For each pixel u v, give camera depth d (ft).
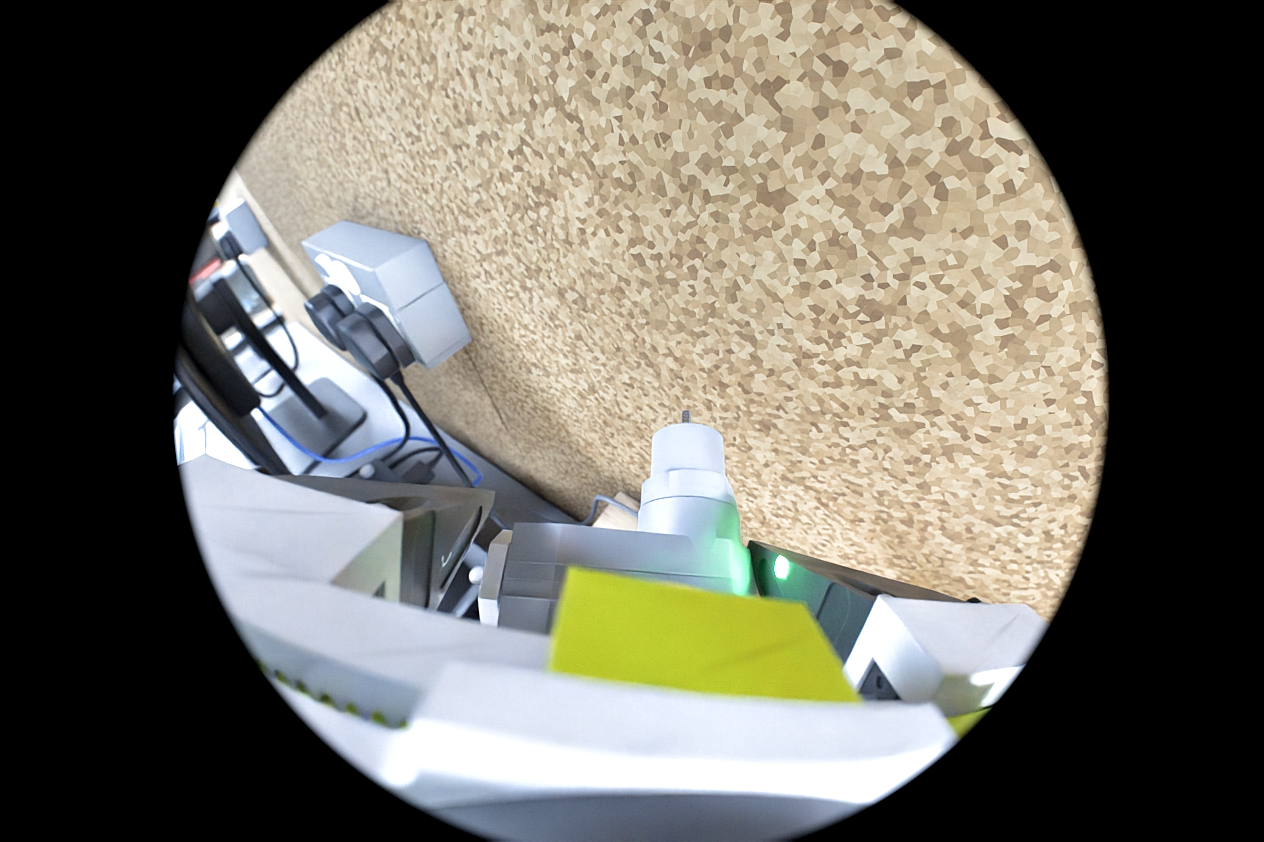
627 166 0.458
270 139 1.040
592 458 1.101
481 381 1.224
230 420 1.112
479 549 1.300
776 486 0.695
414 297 0.873
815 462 0.599
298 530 0.170
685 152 0.408
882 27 0.245
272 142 1.044
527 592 0.336
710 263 0.481
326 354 2.599
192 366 1.048
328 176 0.943
